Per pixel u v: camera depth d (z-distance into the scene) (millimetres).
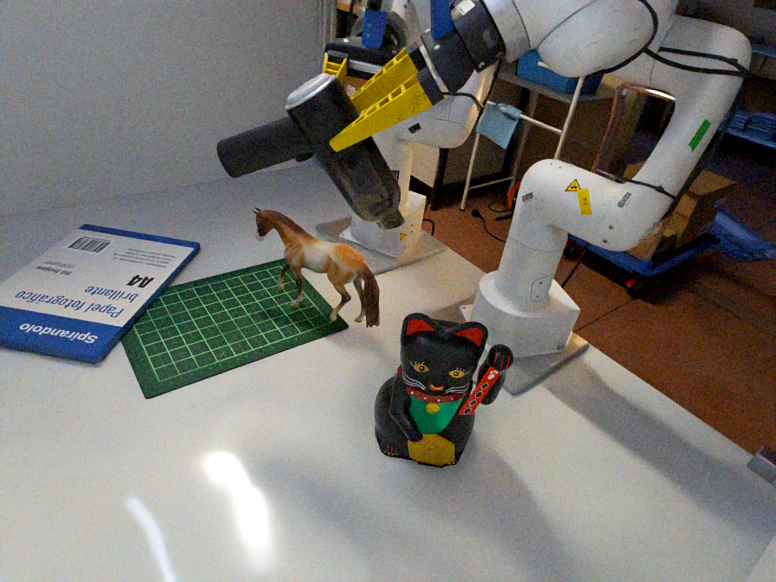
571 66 447
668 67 588
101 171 996
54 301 742
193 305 792
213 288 832
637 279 2289
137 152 1019
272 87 1125
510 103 2789
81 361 676
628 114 2440
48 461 556
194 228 980
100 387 645
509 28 443
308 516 540
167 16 930
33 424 591
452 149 2693
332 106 490
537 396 725
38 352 675
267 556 502
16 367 655
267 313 798
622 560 543
